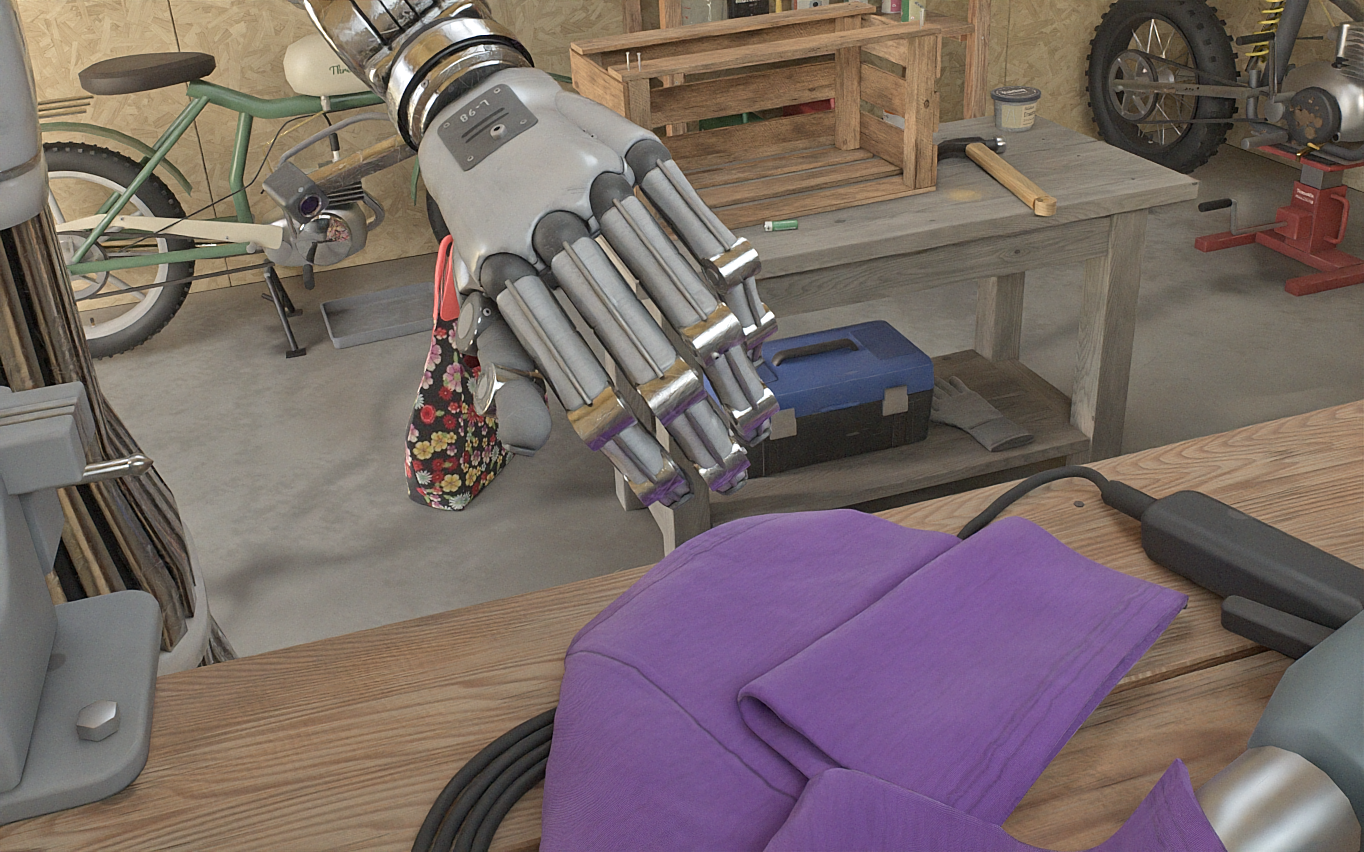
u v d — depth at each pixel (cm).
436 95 48.3
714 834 42.6
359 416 261.3
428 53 48.4
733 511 189.8
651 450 39.8
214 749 51.1
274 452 249.9
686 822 42.4
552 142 42.8
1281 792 38.3
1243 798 38.1
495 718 51.5
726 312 38.9
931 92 179.3
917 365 197.6
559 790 43.7
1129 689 50.8
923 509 62.9
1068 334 269.4
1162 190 179.8
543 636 56.1
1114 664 48.6
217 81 315.8
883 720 46.8
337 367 284.4
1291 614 49.9
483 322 41.6
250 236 282.6
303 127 325.8
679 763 44.7
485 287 40.4
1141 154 343.9
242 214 288.1
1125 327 193.6
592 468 234.2
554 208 40.2
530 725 50.1
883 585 55.7
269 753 50.7
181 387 281.2
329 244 288.1
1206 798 38.8
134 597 59.1
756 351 42.6
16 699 49.1
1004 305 224.1
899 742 45.7
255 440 255.2
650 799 42.4
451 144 46.1
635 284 163.1
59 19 300.7
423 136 48.6
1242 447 65.7
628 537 212.3
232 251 280.3
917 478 194.3
